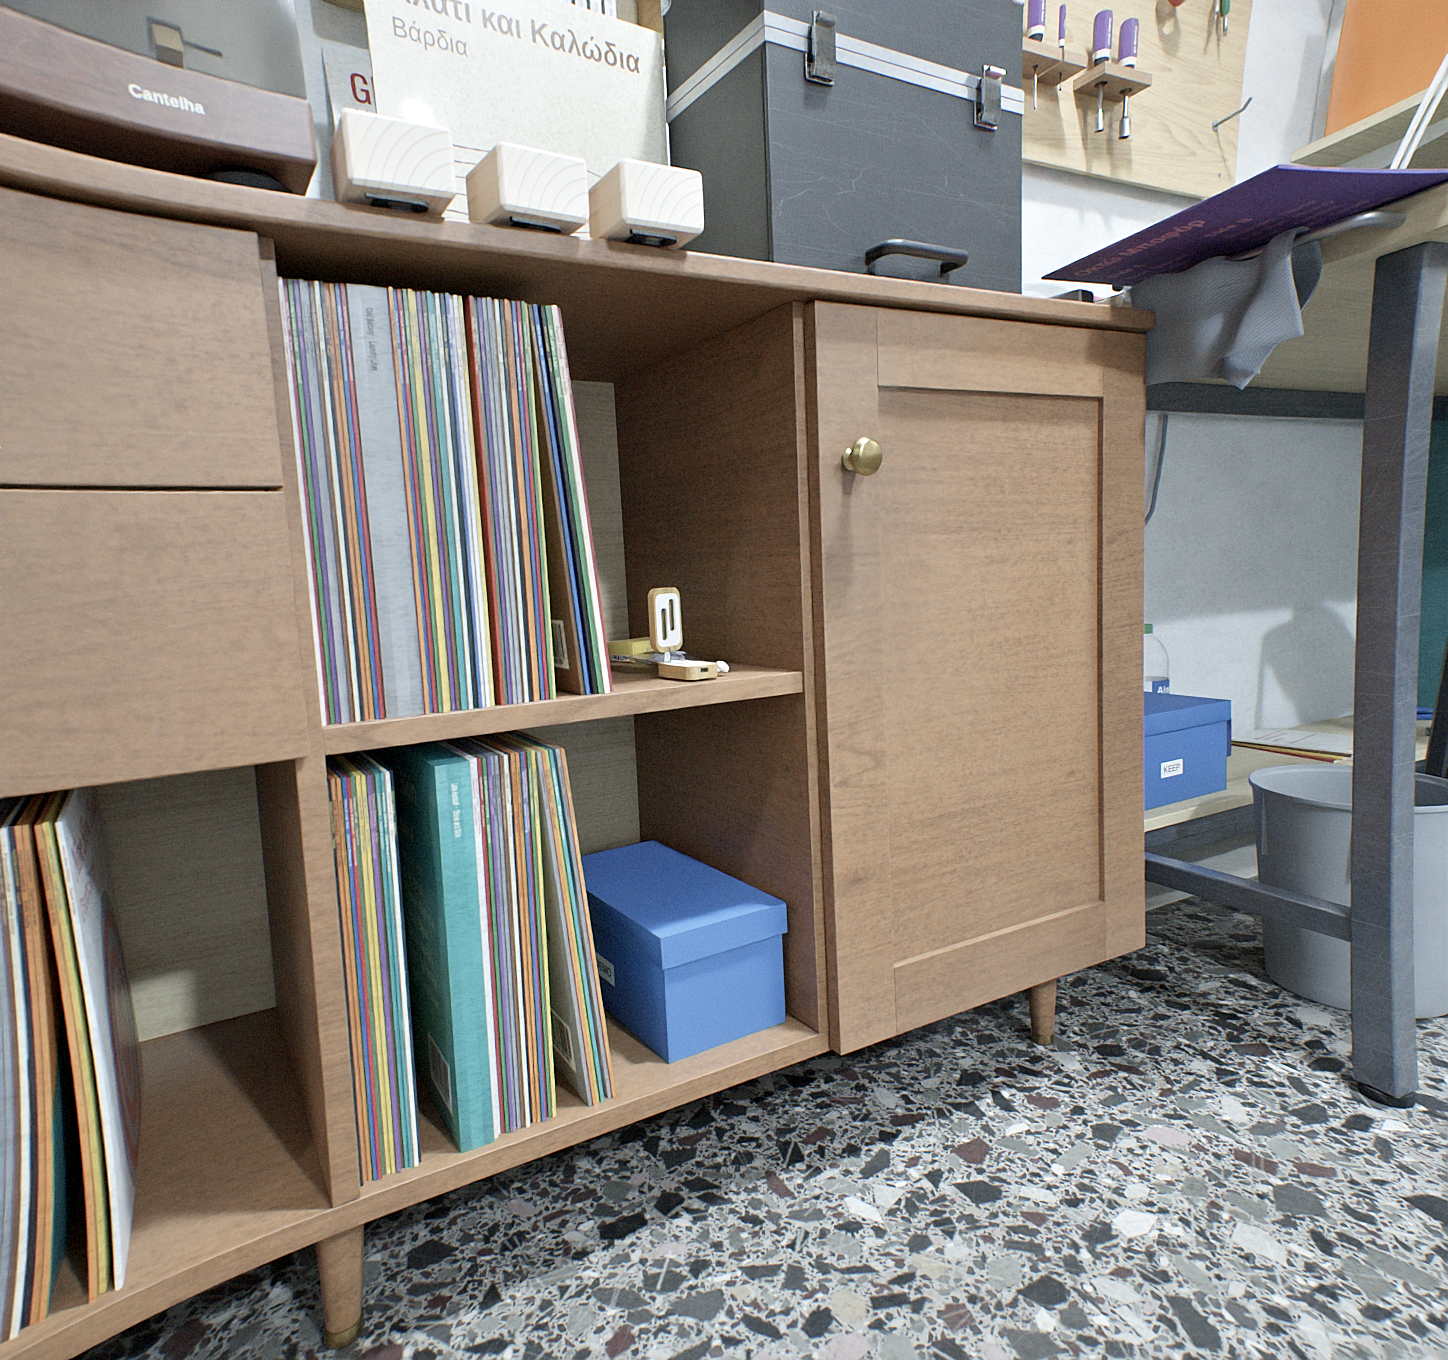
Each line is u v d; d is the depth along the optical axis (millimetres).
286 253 697
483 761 778
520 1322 799
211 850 1034
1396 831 1018
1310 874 1252
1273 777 1407
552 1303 816
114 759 624
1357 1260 850
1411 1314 808
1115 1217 889
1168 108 1694
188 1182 777
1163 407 1644
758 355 930
